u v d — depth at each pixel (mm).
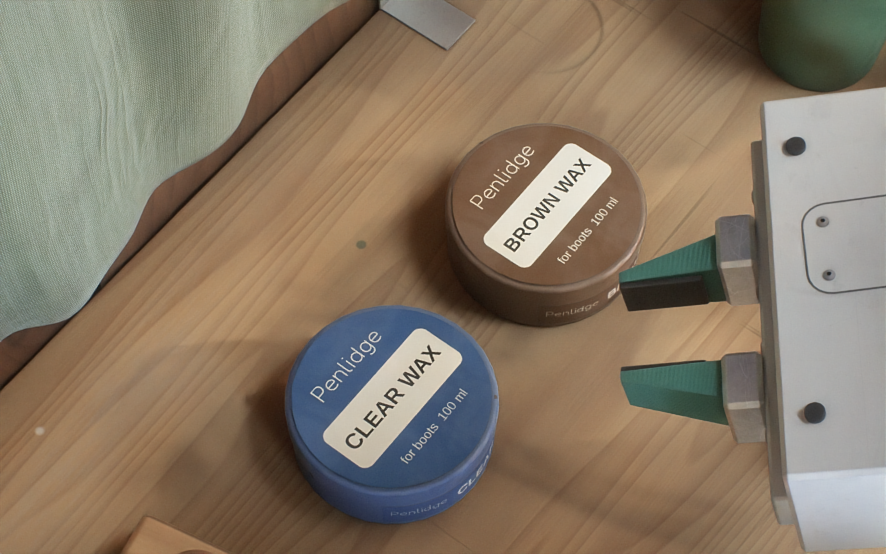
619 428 834
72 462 825
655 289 579
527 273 830
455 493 802
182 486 819
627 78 929
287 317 861
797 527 546
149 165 646
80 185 605
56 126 574
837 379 523
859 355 524
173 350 852
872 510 530
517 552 804
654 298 584
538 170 858
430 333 815
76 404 839
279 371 847
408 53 936
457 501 813
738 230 571
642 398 570
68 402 839
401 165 903
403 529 809
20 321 628
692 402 560
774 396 546
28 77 548
